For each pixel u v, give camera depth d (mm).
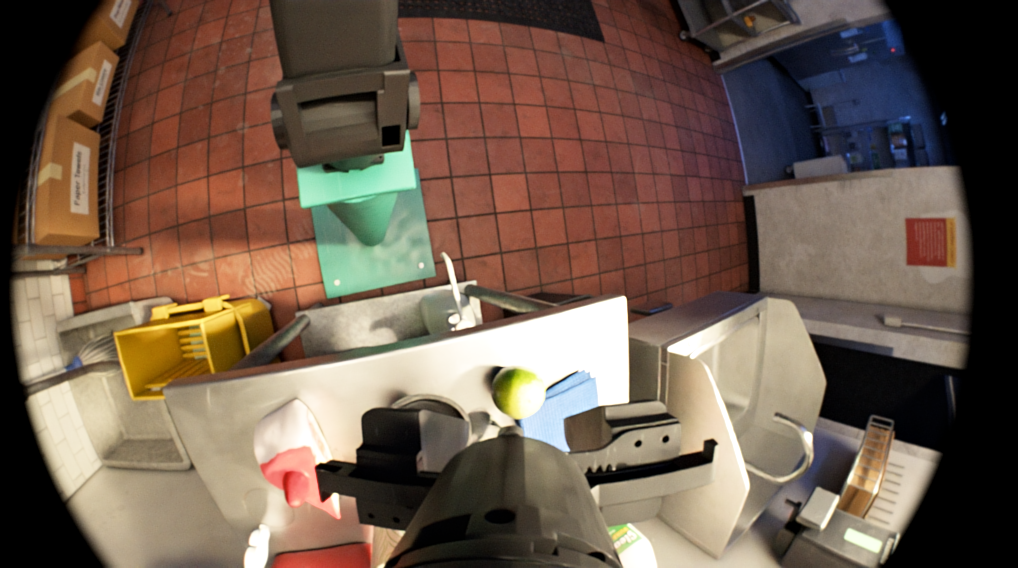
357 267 1081
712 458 96
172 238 814
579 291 1421
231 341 601
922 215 621
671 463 105
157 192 767
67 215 356
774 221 1727
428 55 1112
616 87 1449
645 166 1534
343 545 285
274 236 976
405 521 108
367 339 875
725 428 356
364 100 131
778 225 1700
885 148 1930
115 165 650
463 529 52
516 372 308
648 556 302
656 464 107
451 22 1128
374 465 118
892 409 661
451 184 1191
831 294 1352
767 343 609
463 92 1177
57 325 403
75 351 492
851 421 914
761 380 626
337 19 86
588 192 1408
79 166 387
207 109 814
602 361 393
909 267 760
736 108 1929
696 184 1704
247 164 912
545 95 1305
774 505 383
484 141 1223
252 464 250
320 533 277
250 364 383
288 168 973
